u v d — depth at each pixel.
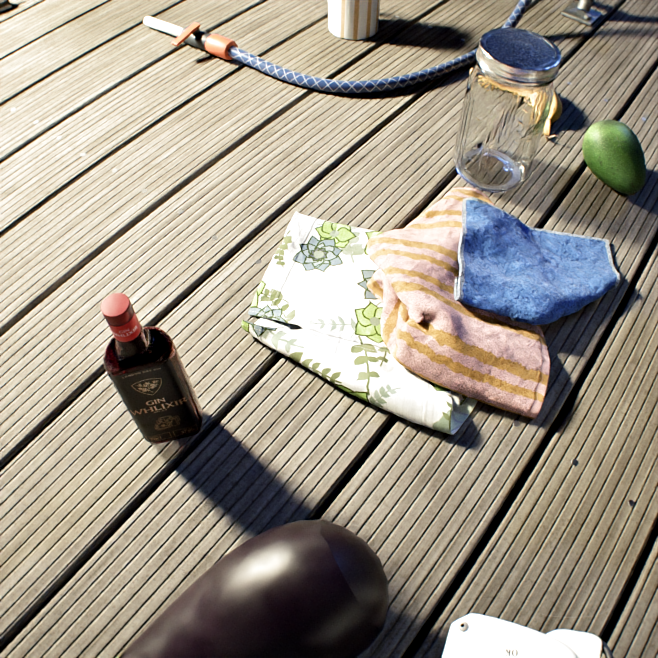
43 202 0.689
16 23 0.950
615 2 1.005
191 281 0.615
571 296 0.579
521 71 0.552
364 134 0.752
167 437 0.501
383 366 0.543
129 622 0.427
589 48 0.898
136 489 0.489
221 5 0.962
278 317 0.582
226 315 0.591
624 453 0.507
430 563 0.456
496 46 0.573
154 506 0.480
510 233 0.623
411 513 0.479
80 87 0.825
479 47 0.577
